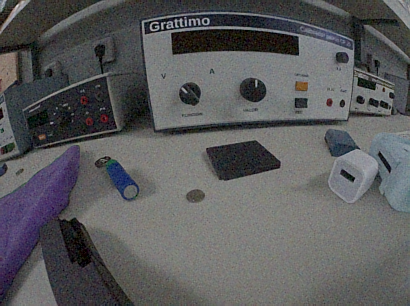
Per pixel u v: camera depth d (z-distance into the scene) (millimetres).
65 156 144
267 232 81
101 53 396
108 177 135
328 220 80
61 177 94
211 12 137
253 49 160
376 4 169
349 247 60
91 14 349
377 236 58
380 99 255
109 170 122
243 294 53
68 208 98
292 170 128
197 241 80
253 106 194
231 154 144
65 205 92
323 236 71
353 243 61
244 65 169
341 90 187
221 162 134
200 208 101
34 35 252
